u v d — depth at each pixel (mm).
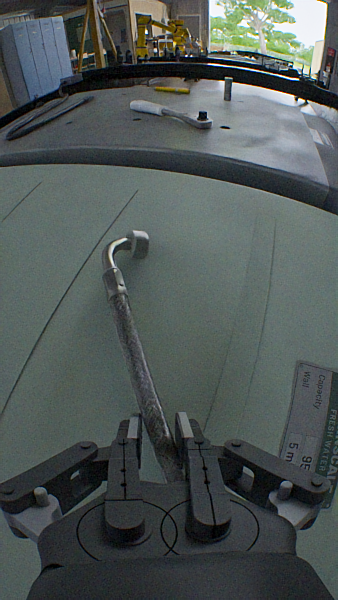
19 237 275
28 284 234
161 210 282
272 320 203
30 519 55
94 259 246
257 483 86
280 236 255
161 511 64
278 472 80
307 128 460
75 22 3236
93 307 217
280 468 82
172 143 372
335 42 3176
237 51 3185
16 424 162
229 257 240
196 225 266
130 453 101
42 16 2998
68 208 296
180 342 197
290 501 67
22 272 243
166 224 268
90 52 4185
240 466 102
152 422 141
